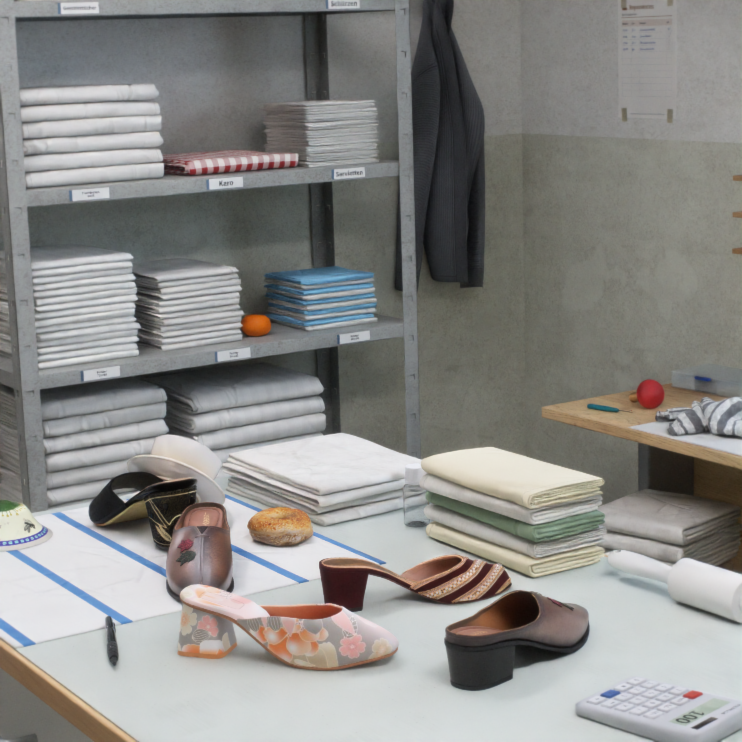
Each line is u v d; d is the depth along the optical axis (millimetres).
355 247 4316
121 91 3512
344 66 4218
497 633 1688
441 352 4519
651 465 3798
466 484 2118
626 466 4384
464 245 4283
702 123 3985
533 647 1808
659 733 1548
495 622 1797
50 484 3557
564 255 4482
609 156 4278
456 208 4278
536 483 2062
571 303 4484
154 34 3915
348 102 3827
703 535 3425
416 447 4010
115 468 3631
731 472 3772
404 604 1961
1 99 3311
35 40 3755
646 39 4106
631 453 4360
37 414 3453
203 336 3722
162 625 1914
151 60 3921
